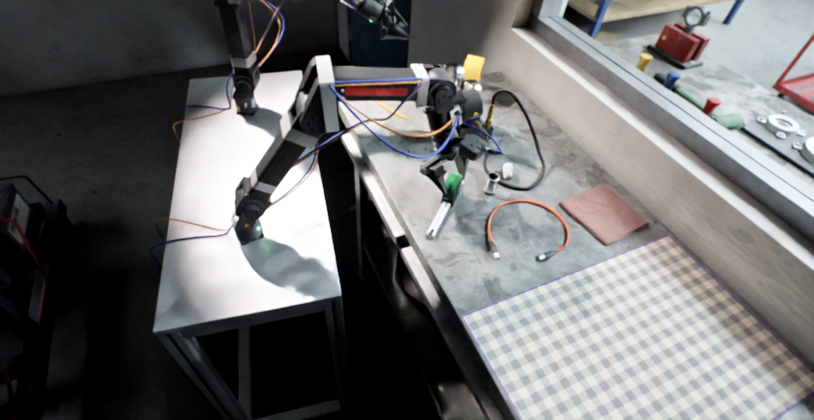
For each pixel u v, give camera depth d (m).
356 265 1.964
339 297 0.904
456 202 1.037
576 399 0.733
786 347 0.825
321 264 0.951
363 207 1.655
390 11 1.148
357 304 1.828
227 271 0.924
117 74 2.840
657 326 0.839
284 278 0.921
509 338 0.802
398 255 1.578
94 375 1.563
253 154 1.186
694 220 0.959
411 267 0.960
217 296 0.881
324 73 0.744
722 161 0.929
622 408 0.728
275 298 0.887
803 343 0.817
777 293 0.837
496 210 1.022
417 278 0.941
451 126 0.908
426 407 1.559
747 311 0.875
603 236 0.979
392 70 0.816
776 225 0.841
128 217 2.072
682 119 0.996
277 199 0.976
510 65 1.426
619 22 4.002
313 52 3.272
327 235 1.008
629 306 0.866
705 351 0.808
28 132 2.446
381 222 2.151
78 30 2.584
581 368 0.771
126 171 2.283
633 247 0.974
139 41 2.759
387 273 1.627
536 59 1.301
